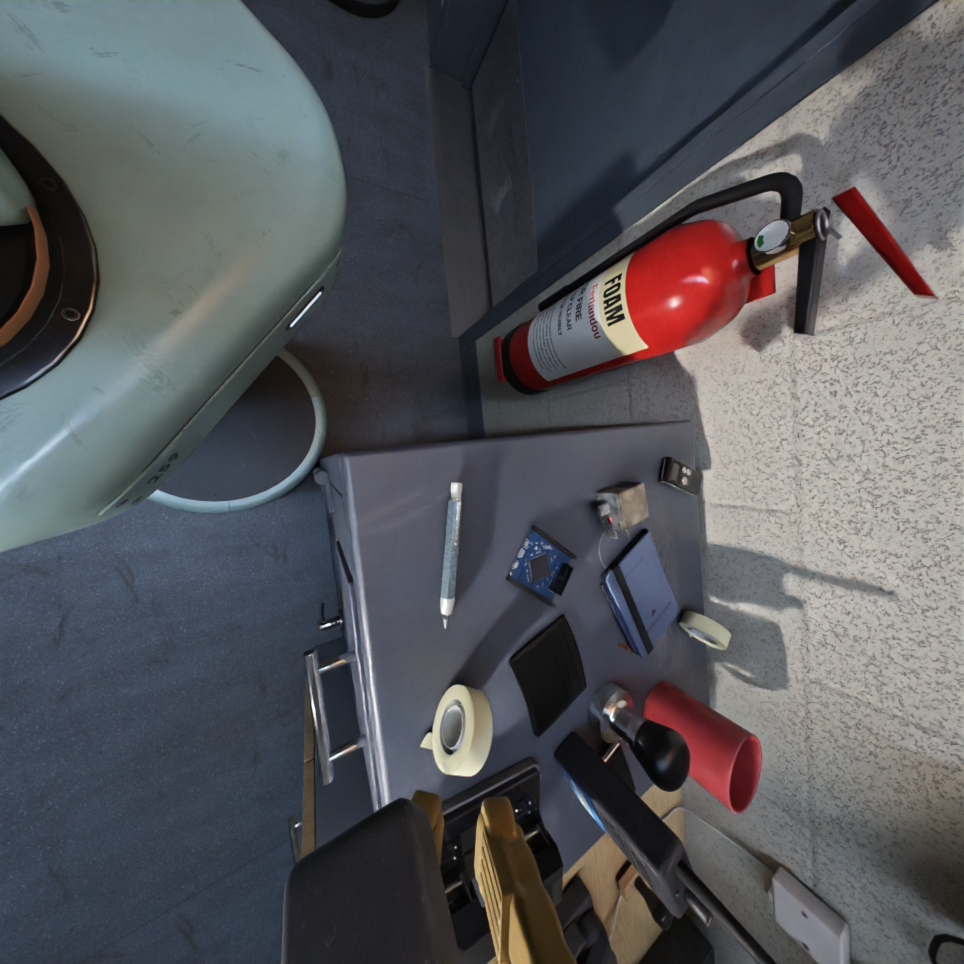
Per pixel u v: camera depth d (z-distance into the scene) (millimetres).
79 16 105
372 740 286
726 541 474
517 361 607
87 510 117
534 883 130
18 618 666
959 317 288
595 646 366
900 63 299
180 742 791
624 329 413
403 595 256
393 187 1046
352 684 616
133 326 111
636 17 635
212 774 821
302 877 54
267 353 166
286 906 52
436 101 1115
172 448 139
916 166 298
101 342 108
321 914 51
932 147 290
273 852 886
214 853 823
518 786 294
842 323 349
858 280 336
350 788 522
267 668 879
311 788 529
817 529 386
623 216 551
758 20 482
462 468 282
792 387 391
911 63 294
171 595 782
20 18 99
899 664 342
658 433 425
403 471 256
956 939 317
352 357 985
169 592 780
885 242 255
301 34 917
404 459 257
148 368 114
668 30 588
